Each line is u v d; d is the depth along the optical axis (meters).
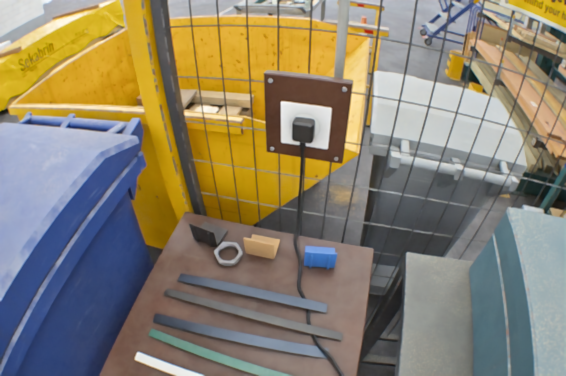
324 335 0.519
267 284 0.602
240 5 1.805
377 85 0.954
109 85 1.522
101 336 0.548
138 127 0.632
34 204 0.378
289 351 0.496
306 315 0.555
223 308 0.548
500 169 0.757
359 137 0.798
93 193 0.455
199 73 1.811
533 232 0.415
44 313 0.353
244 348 0.506
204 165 0.891
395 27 4.910
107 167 0.482
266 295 0.570
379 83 0.965
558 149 1.510
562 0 0.289
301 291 0.585
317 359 0.492
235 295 0.583
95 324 0.527
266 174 0.859
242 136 0.792
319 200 1.886
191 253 0.649
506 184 0.727
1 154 0.476
